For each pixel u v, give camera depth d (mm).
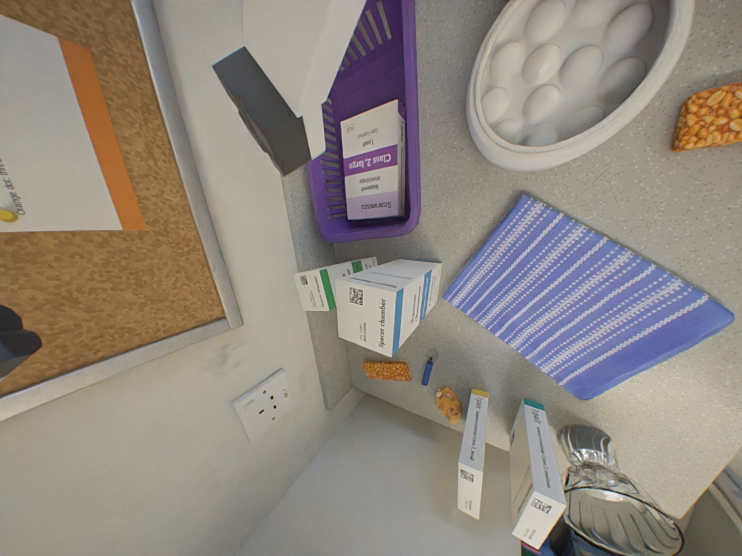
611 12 153
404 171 292
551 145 178
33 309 144
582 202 212
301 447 428
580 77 168
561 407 288
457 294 300
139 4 162
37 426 155
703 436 217
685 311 188
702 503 874
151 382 216
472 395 340
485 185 253
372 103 288
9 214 126
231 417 295
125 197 177
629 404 245
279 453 379
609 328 225
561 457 311
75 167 152
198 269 233
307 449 445
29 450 152
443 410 394
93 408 181
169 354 227
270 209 311
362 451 473
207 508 278
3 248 130
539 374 290
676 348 194
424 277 240
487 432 368
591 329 235
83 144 153
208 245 234
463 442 265
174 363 232
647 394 233
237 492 314
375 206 308
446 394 379
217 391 275
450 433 501
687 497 241
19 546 149
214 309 253
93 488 184
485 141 204
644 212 191
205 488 273
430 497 380
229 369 286
